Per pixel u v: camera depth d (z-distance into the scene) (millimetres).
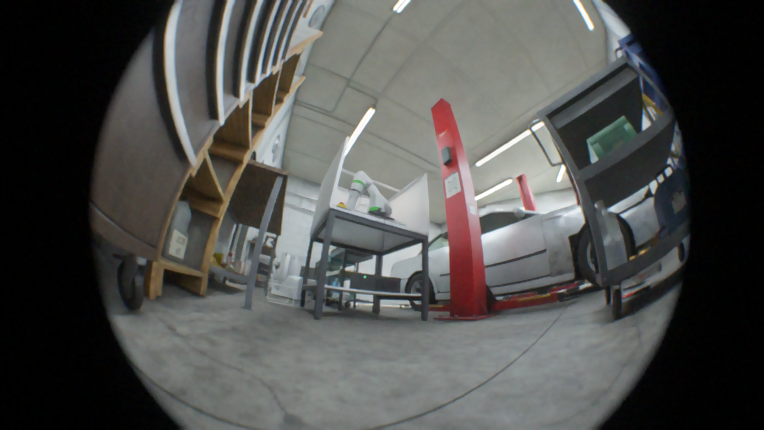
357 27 1828
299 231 4871
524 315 972
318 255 4931
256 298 1305
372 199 1660
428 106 3164
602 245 295
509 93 2566
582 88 354
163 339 79
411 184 2280
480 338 590
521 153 3883
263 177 1114
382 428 115
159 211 171
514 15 1199
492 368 274
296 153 4423
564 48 1266
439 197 6092
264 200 1417
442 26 1739
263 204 1488
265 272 2398
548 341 325
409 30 1869
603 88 261
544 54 1595
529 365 227
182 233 473
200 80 169
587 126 425
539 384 139
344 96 3022
